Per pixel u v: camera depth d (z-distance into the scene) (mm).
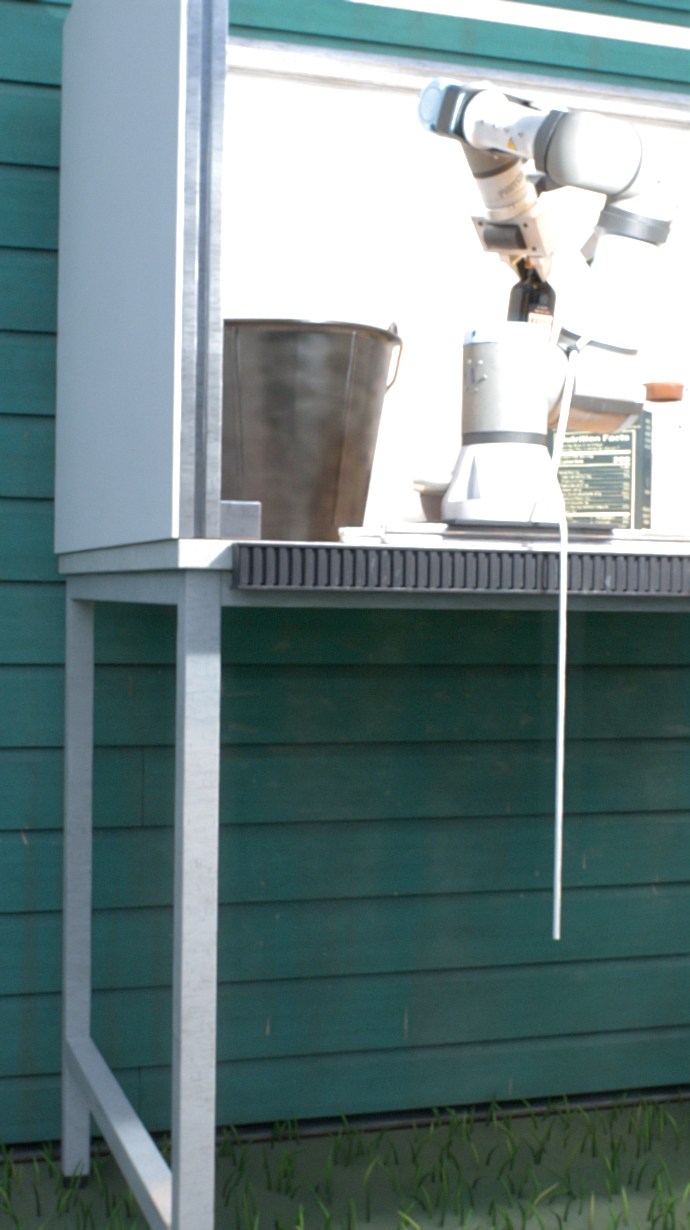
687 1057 2649
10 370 2288
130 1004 2360
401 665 2486
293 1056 2445
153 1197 1630
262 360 1839
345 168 2358
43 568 2309
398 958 2488
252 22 2386
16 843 2305
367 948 2472
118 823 2350
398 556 1521
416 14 2465
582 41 2553
